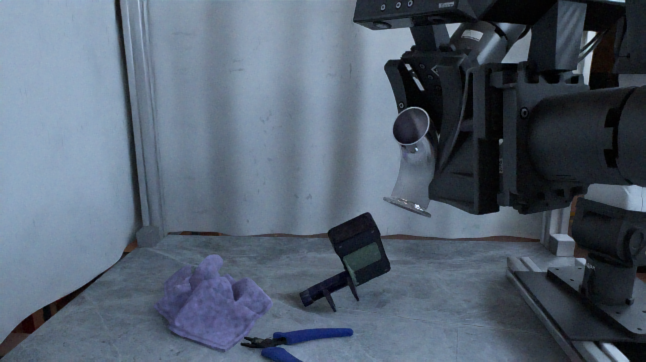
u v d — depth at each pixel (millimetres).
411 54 437
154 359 603
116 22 925
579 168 259
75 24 780
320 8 945
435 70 415
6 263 660
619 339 570
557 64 280
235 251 966
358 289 796
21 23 657
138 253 956
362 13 421
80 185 795
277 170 1037
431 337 652
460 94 391
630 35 224
